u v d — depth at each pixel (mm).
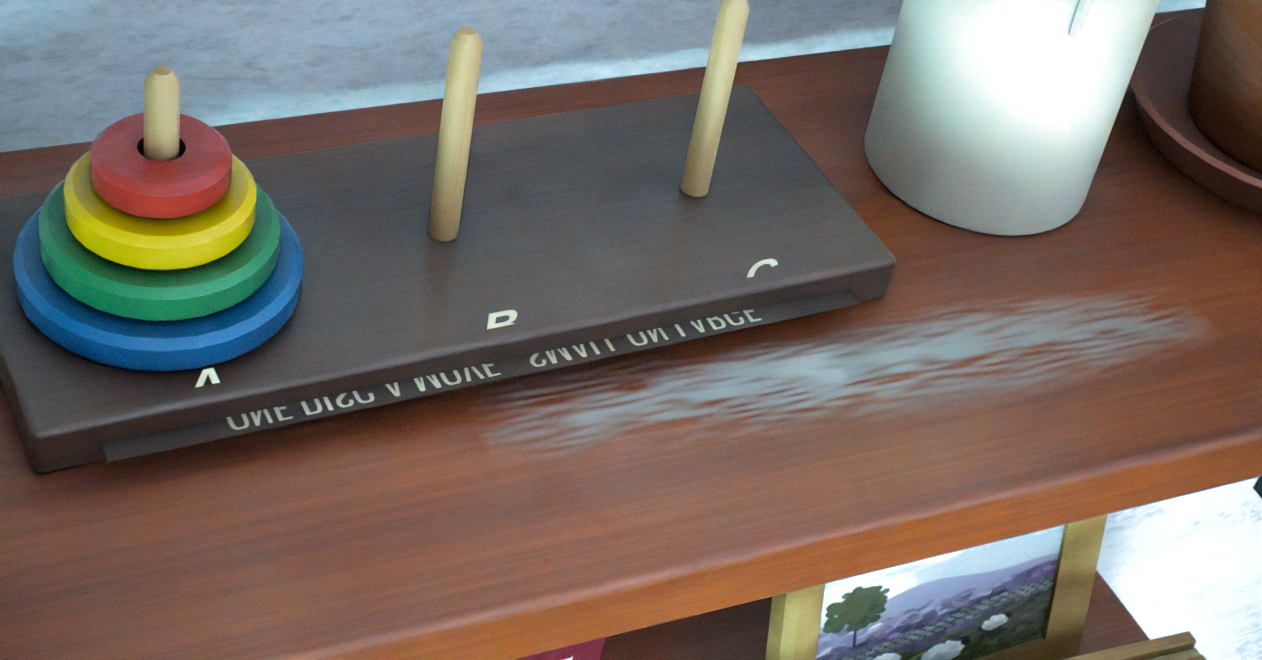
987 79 540
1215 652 1092
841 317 532
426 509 456
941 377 520
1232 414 526
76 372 452
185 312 453
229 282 455
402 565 442
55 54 547
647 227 526
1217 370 540
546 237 516
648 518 465
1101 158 610
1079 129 551
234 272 456
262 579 433
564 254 512
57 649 410
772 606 721
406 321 483
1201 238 586
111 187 445
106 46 552
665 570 454
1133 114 632
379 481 461
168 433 452
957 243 565
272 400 462
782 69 621
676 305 504
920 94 556
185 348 452
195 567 433
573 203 529
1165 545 989
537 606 441
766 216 537
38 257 465
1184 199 600
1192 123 624
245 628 422
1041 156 553
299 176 520
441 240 508
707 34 641
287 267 476
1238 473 531
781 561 468
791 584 477
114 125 458
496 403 486
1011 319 542
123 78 562
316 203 512
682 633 798
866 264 529
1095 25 526
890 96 571
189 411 452
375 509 454
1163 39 647
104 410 445
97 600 422
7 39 538
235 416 459
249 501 450
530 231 517
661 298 504
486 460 471
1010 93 540
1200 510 980
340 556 441
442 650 437
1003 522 498
